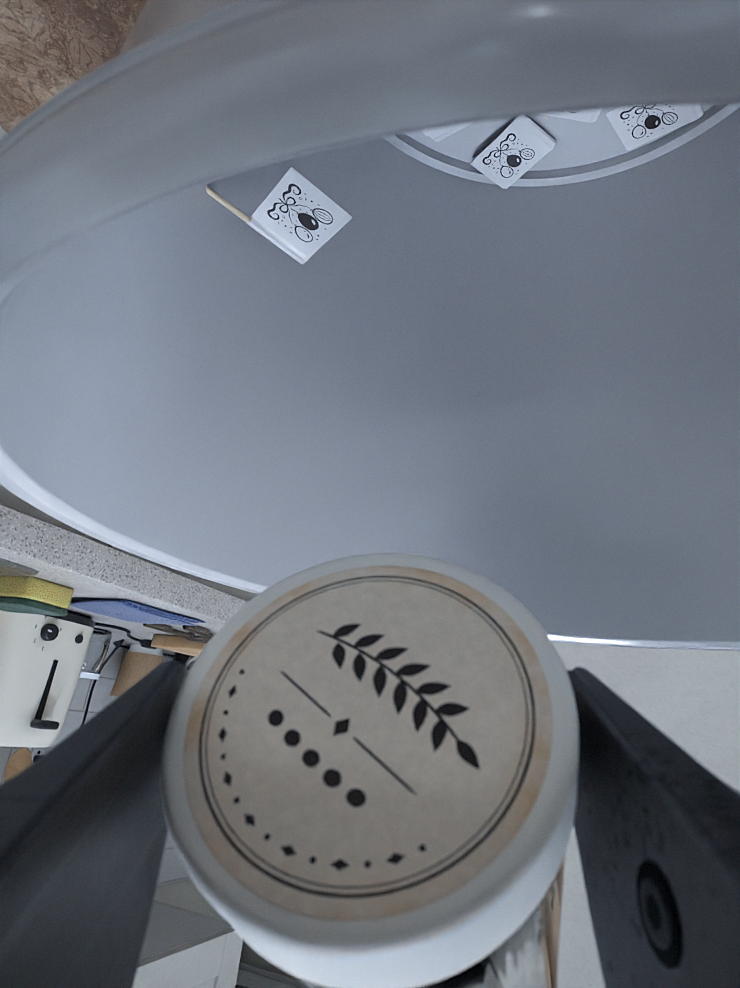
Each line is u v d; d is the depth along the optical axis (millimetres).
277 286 279
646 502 284
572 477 303
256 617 90
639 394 299
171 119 56
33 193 67
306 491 283
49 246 75
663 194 318
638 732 70
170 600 781
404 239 332
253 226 242
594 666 1846
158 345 219
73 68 332
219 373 252
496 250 342
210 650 87
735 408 268
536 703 74
